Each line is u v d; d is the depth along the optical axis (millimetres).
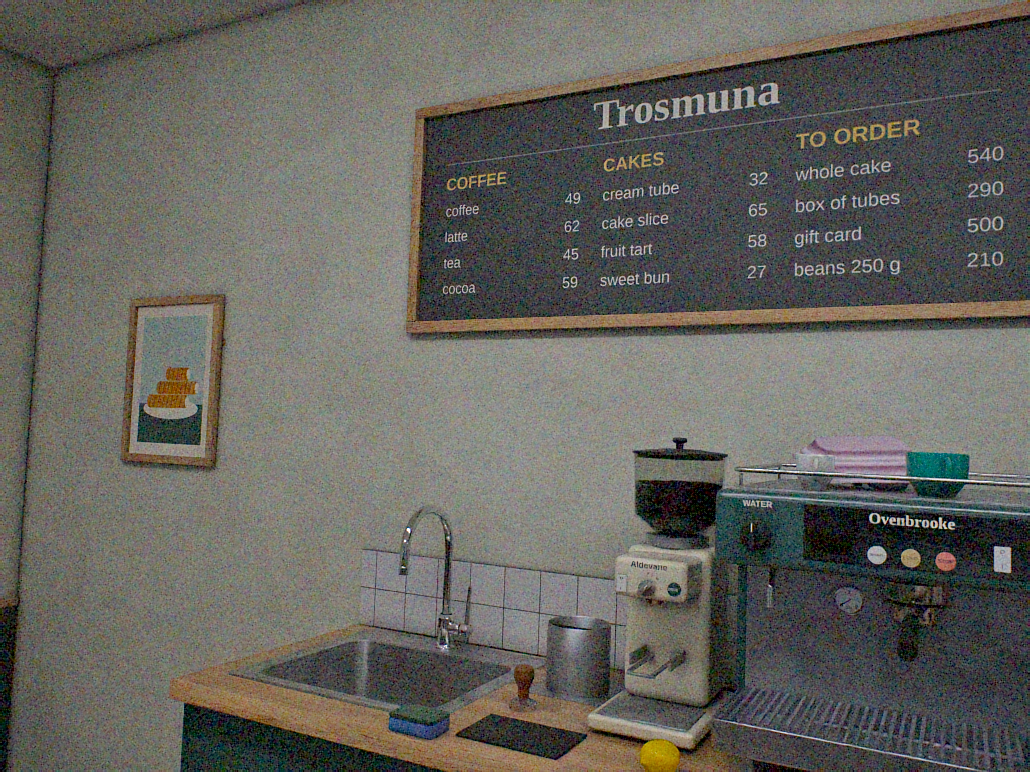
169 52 2857
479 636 2134
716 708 1595
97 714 2794
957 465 1275
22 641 3006
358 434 2367
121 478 2820
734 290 1884
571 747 1454
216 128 2724
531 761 1393
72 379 2978
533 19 2195
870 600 1389
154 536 2726
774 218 1853
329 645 2066
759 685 1462
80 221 3019
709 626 1592
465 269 2221
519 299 2139
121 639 2765
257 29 2668
